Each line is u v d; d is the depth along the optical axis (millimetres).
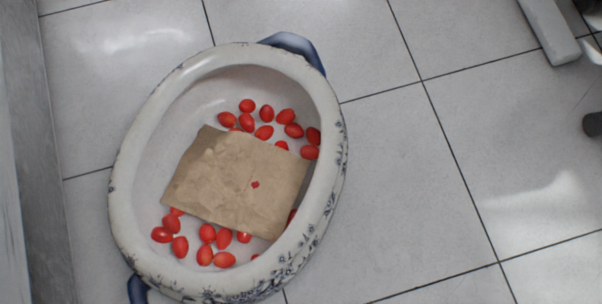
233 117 1069
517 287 1010
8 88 944
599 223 1053
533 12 1182
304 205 879
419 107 1144
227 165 1019
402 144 1114
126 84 1166
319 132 1056
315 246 914
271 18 1225
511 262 1026
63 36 1210
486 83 1164
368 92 1157
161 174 1052
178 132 1080
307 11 1231
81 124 1133
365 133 1123
